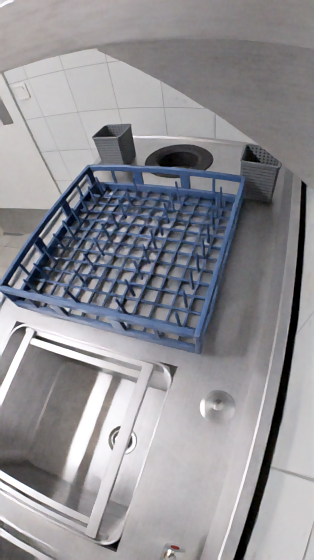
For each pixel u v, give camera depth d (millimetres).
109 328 574
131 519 434
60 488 629
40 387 774
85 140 1054
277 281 482
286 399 350
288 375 376
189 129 910
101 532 444
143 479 465
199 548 404
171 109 844
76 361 835
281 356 362
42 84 795
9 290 552
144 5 50
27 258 711
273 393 342
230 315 594
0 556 598
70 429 772
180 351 568
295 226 461
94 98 846
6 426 647
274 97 136
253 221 710
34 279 673
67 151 1130
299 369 326
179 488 454
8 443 660
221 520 335
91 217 768
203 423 503
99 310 508
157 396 800
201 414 510
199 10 50
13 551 608
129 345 582
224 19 51
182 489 453
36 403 766
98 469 718
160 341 553
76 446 749
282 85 127
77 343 611
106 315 506
